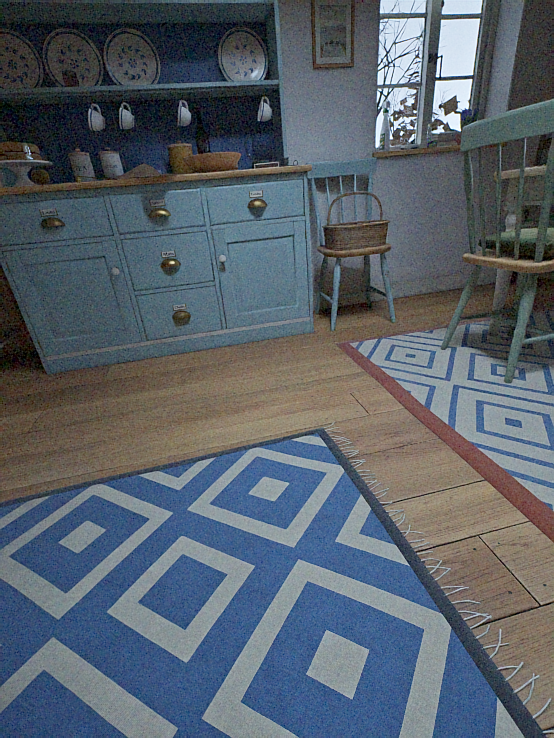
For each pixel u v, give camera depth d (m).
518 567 0.757
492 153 2.433
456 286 2.769
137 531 0.920
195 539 0.881
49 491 1.088
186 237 1.803
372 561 0.790
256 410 1.414
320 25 1.943
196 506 0.978
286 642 0.661
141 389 1.671
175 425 1.366
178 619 0.714
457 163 2.409
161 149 2.006
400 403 1.367
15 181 1.858
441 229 2.572
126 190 1.667
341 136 2.188
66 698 0.616
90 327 1.879
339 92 2.093
